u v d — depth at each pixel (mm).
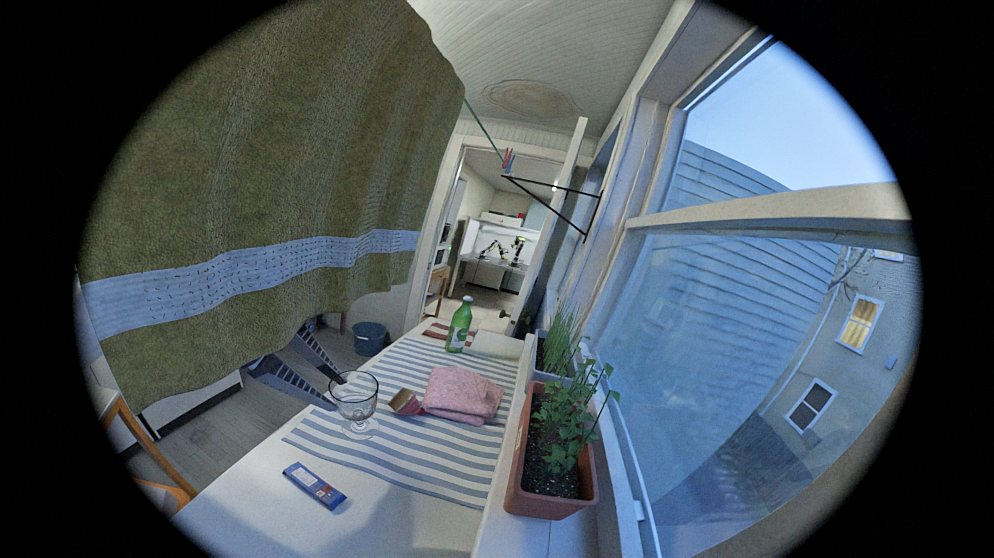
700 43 262
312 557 185
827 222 125
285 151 108
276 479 294
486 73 967
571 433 305
